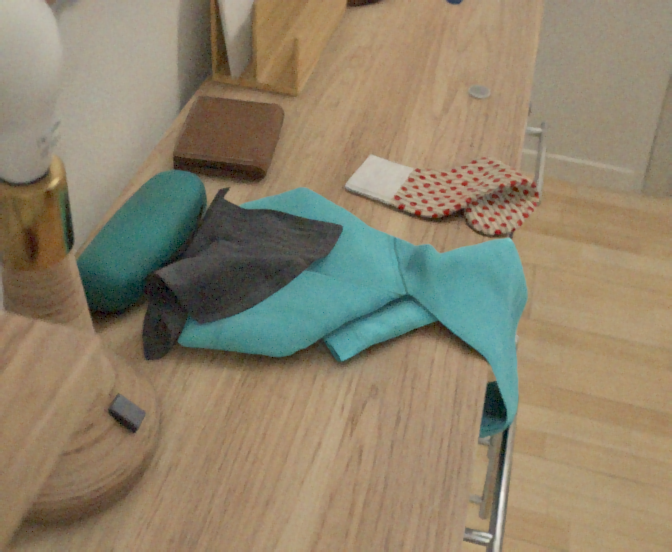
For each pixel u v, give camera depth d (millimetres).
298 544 558
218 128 882
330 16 1066
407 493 591
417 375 673
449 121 956
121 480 565
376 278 728
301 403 645
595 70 2532
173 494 580
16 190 482
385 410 645
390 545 561
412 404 651
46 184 488
